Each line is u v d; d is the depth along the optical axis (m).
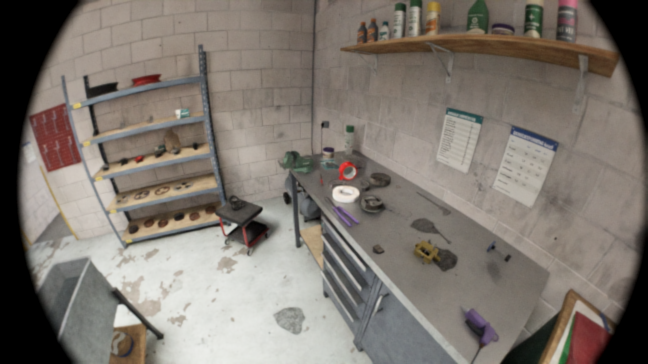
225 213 1.677
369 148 1.615
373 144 1.552
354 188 1.117
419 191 1.173
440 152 1.042
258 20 1.661
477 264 0.672
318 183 1.207
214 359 0.943
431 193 1.158
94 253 1.402
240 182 2.381
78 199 1.377
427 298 0.563
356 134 1.723
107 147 1.423
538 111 0.562
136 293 1.198
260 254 1.812
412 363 0.623
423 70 1.004
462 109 0.871
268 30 1.762
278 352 1.062
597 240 0.406
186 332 1.054
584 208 0.457
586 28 0.293
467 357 0.381
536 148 0.601
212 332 1.104
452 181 1.015
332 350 1.102
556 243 0.563
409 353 0.634
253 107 2.075
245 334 1.139
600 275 0.382
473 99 0.806
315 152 2.583
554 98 0.492
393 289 0.623
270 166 2.482
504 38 0.441
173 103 1.644
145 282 1.316
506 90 0.660
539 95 0.541
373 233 0.838
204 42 1.529
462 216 0.956
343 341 1.160
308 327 1.240
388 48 1.017
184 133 1.828
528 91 0.576
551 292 0.569
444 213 0.972
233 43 1.668
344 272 1.025
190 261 1.625
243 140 2.184
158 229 1.770
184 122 1.482
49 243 1.257
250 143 2.238
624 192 0.312
